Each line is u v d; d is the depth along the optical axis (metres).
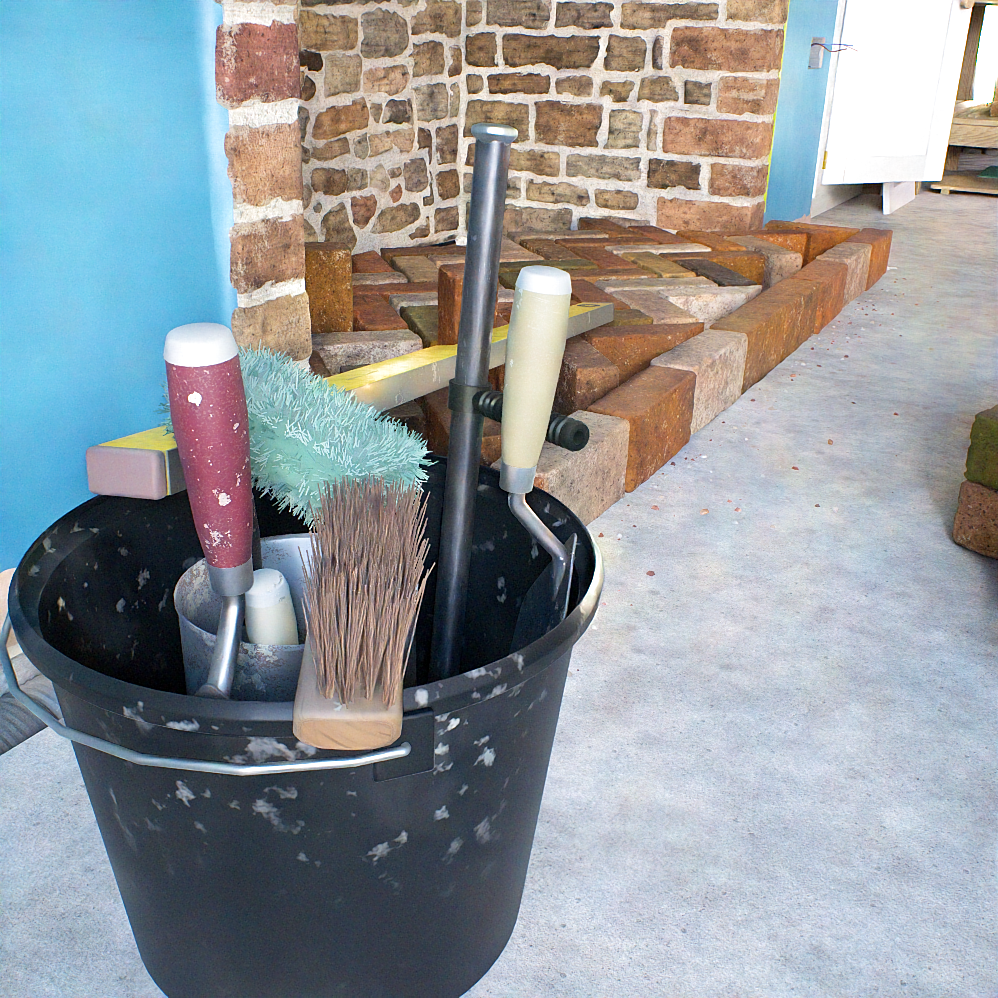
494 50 2.780
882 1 3.074
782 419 1.674
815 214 3.527
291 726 0.496
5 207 0.901
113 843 0.609
